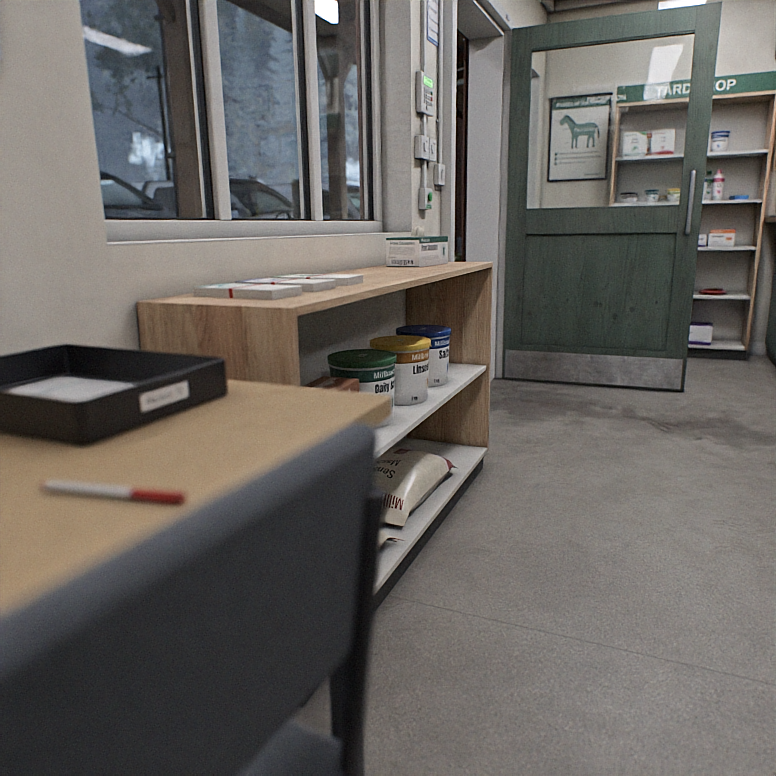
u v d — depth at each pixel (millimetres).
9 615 268
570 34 3532
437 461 2185
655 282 3669
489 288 2431
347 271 2030
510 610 1653
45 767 281
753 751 1201
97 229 1172
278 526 413
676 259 3591
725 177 4586
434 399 2021
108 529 516
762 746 1212
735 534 2035
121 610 302
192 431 764
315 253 1910
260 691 438
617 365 3837
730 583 1759
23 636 262
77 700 289
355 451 493
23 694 262
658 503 2269
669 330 3688
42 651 266
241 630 400
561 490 2393
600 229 3702
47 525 525
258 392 942
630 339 3789
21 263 1038
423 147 2574
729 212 4625
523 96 3693
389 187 2613
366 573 545
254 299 1261
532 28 3595
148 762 345
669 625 1580
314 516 454
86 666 290
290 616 454
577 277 3820
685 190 3498
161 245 1324
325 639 516
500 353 4138
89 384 985
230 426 781
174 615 338
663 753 1200
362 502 523
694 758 1187
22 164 1026
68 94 1093
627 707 1315
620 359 3823
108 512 547
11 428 757
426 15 2532
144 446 713
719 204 4639
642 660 1456
